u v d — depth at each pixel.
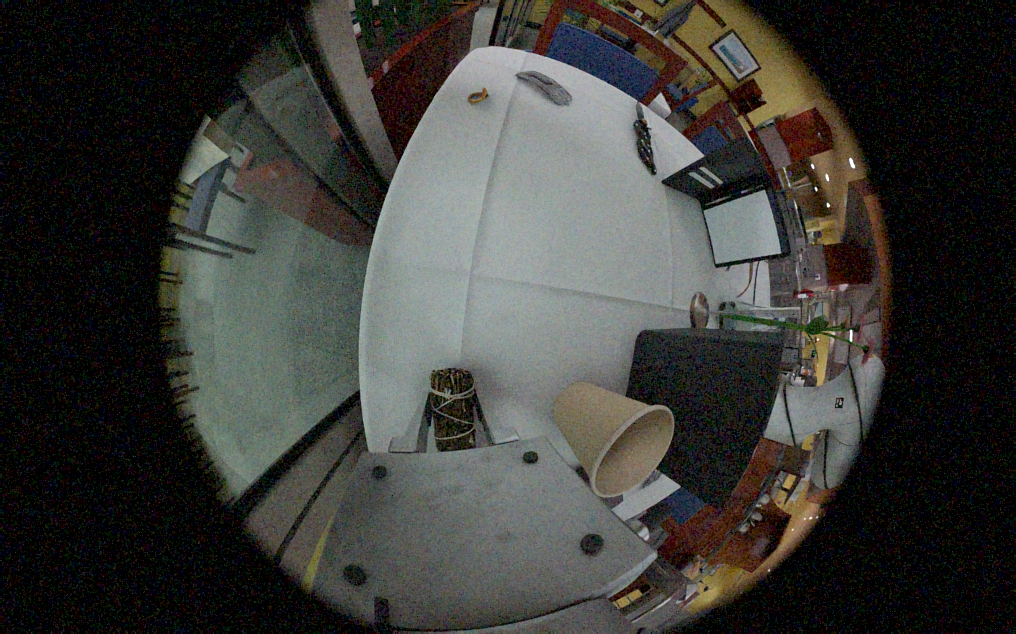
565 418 0.153
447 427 0.126
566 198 0.197
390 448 0.065
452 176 0.165
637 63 0.276
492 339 0.171
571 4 0.143
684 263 0.253
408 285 0.152
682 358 0.150
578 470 0.184
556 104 0.204
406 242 0.151
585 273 0.199
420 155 0.152
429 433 0.150
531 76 0.197
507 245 0.178
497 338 0.172
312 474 0.094
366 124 0.157
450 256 0.164
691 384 0.134
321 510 0.075
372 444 0.126
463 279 0.166
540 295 0.185
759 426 0.063
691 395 0.130
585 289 0.198
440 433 0.125
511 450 0.073
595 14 0.162
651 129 0.263
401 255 0.150
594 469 0.092
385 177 0.270
